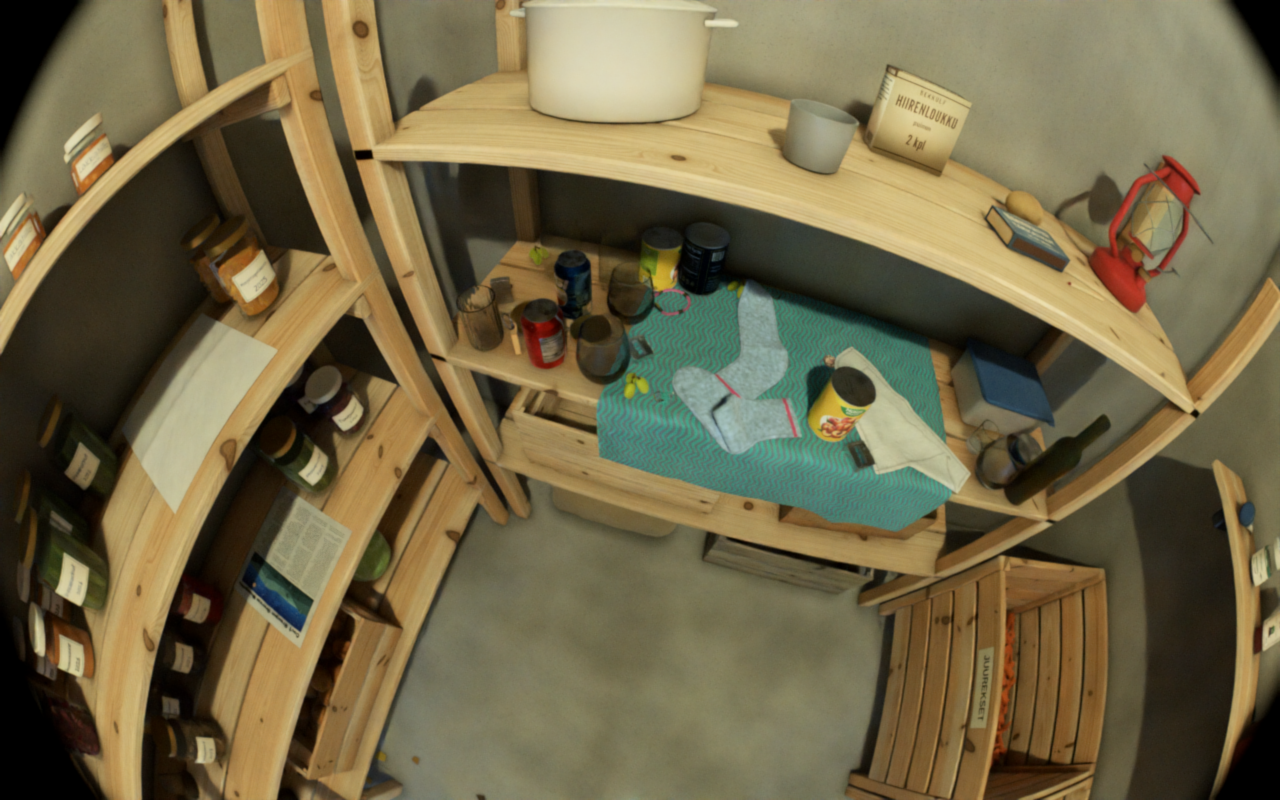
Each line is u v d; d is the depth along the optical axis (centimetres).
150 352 36.8
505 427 107.9
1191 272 38.0
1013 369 67.1
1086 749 41.0
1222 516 24.8
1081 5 21.1
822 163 36.5
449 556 98.0
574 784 86.6
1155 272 32.7
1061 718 58.0
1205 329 42.2
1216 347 41.0
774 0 44.3
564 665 110.0
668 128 41.3
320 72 53.1
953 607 87.8
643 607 123.6
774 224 76.3
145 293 33.4
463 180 85.2
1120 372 66.3
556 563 129.6
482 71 63.2
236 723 33.7
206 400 35.8
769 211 34.7
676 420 64.9
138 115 18.6
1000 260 33.7
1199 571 33.7
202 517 28.5
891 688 95.8
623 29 31.9
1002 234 36.5
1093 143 37.7
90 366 23.1
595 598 124.0
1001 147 48.3
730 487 75.1
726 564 130.1
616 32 32.1
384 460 72.5
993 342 78.3
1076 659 65.6
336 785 52.3
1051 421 60.1
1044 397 63.5
